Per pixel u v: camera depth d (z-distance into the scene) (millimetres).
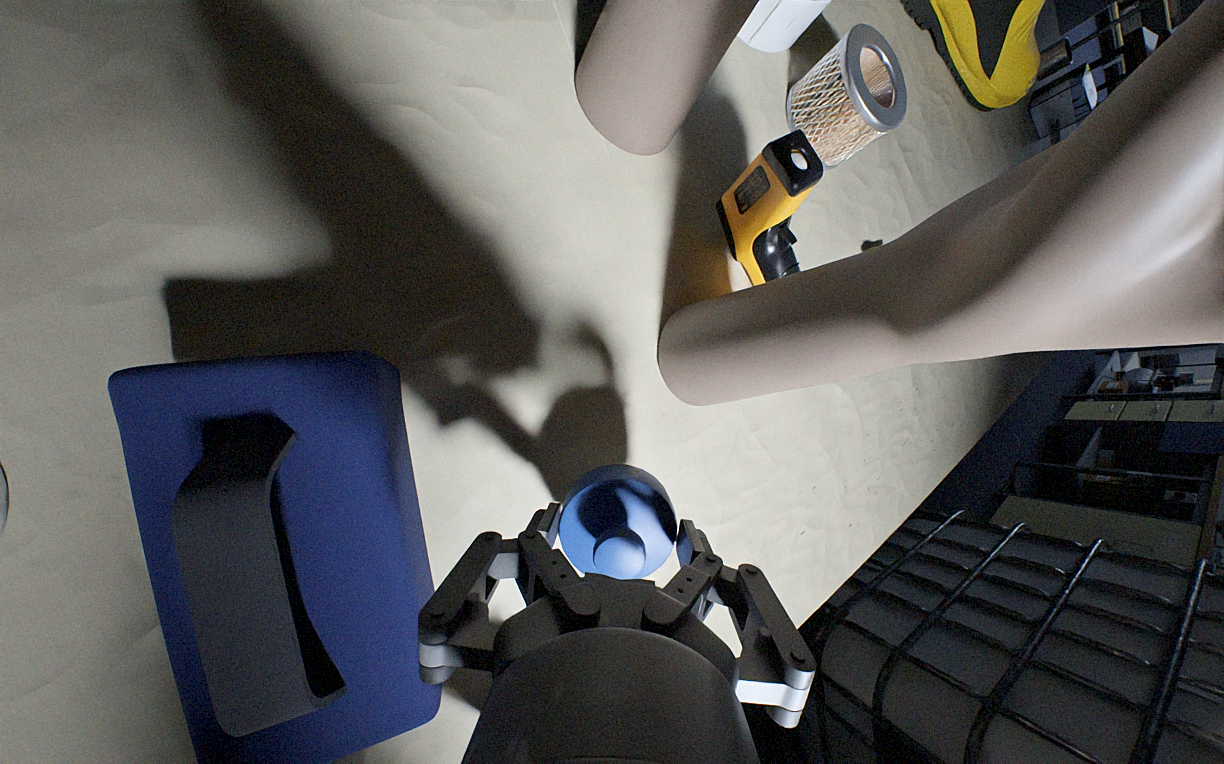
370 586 153
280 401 140
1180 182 60
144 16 161
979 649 926
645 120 245
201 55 170
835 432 380
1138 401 2628
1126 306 79
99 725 154
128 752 158
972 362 525
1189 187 60
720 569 159
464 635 112
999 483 2455
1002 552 1252
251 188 181
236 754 132
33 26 145
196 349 172
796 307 178
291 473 142
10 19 142
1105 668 788
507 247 238
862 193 405
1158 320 77
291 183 188
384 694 155
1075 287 80
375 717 153
